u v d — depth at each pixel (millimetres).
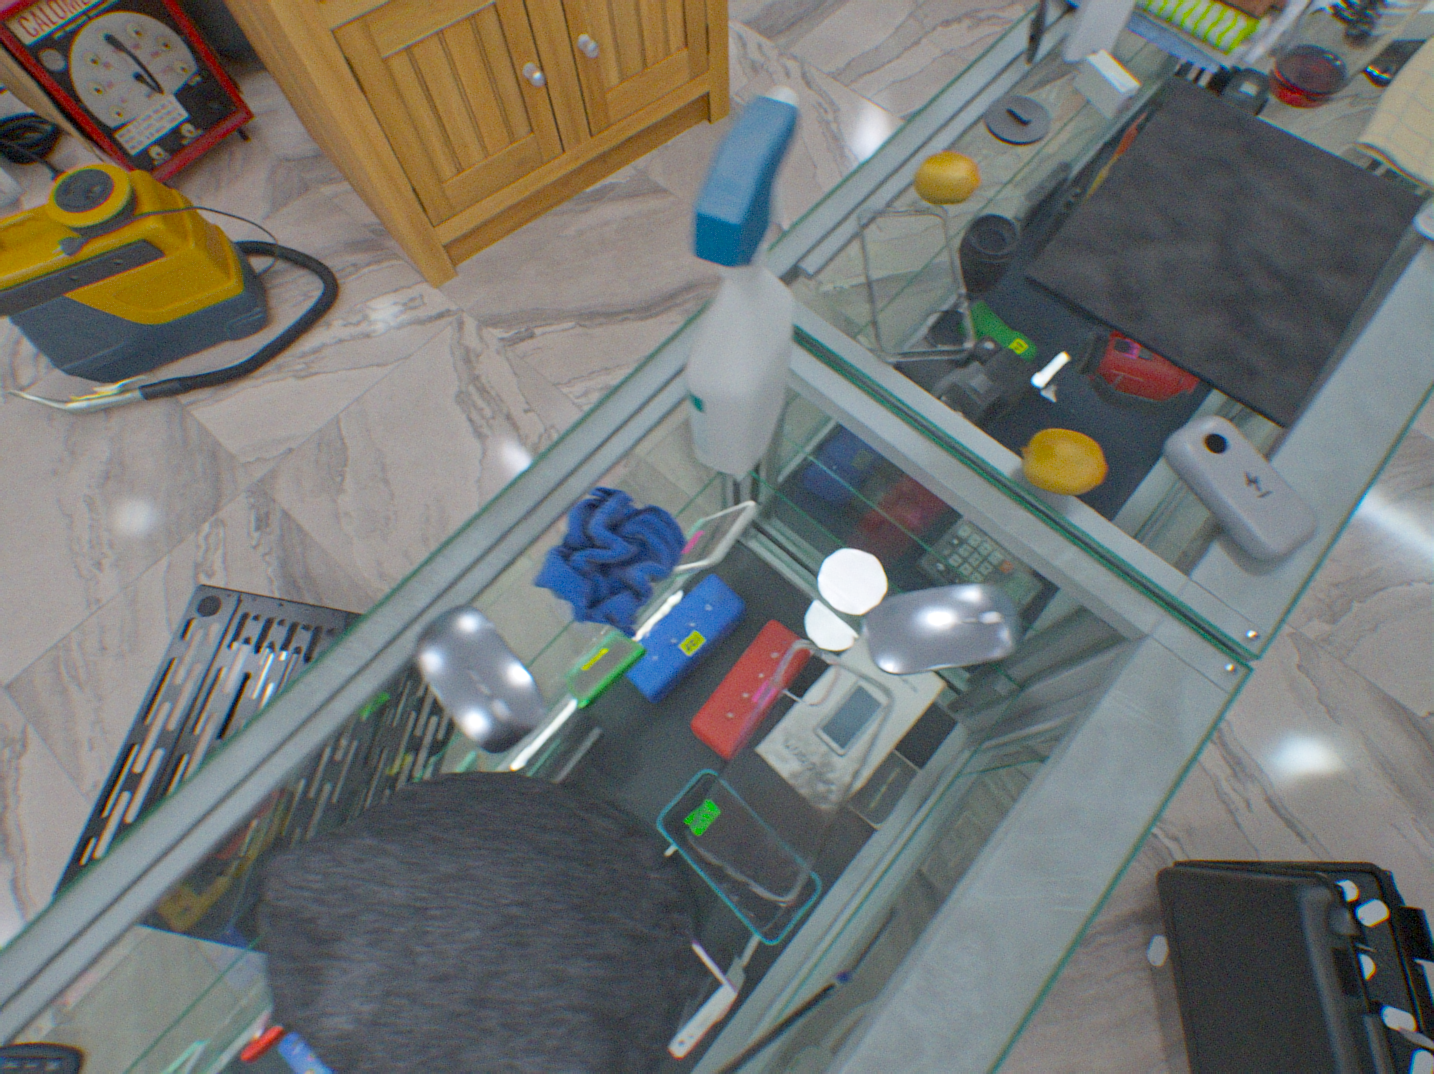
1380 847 1353
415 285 1821
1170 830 1365
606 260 1845
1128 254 647
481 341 1761
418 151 1528
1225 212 663
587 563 527
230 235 1882
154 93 1754
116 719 1449
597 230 1880
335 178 1949
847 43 2121
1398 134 687
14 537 1588
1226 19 696
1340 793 1386
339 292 1815
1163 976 1281
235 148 1990
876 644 517
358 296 1810
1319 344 612
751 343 451
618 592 540
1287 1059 951
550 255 1852
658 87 1803
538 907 321
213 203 1921
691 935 418
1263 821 1369
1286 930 954
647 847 425
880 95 2045
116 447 1665
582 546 538
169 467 1646
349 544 1577
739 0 2190
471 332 1770
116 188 1436
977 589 524
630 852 406
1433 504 1595
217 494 1621
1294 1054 940
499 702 495
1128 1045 1245
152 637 1507
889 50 2109
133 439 1672
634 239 1868
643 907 366
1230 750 1415
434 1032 298
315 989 309
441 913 316
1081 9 703
